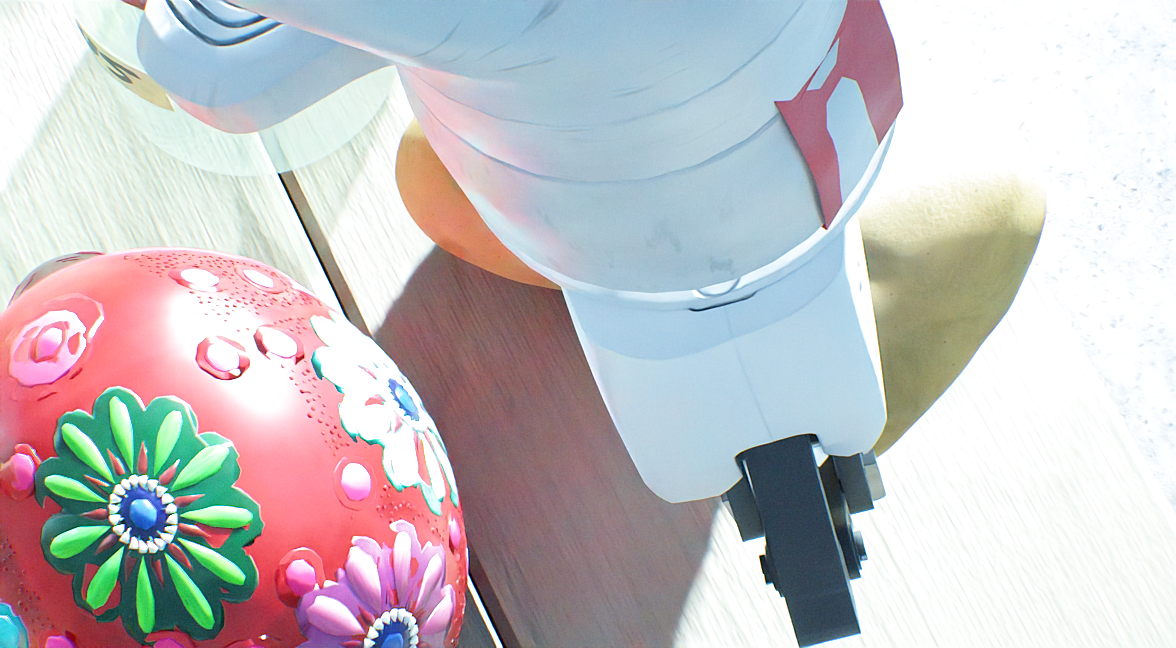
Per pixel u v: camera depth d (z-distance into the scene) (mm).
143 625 549
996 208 583
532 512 675
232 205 699
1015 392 680
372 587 564
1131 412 1479
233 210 699
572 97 355
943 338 585
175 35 439
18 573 558
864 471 547
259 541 551
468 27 327
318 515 557
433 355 687
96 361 561
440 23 322
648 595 668
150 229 698
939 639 663
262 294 584
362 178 700
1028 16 1545
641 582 669
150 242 697
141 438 553
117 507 549
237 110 444
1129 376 1485
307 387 569
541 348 686
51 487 554
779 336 451
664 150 379
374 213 698
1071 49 1539
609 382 462
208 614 549
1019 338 684
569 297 453
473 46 330
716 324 448
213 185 701
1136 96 1530
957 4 1549
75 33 714
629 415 473
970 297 584
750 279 444
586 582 669
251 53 438
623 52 345
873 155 439
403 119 704
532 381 684
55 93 709
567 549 672
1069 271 1503
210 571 549
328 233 696
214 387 560
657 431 479
